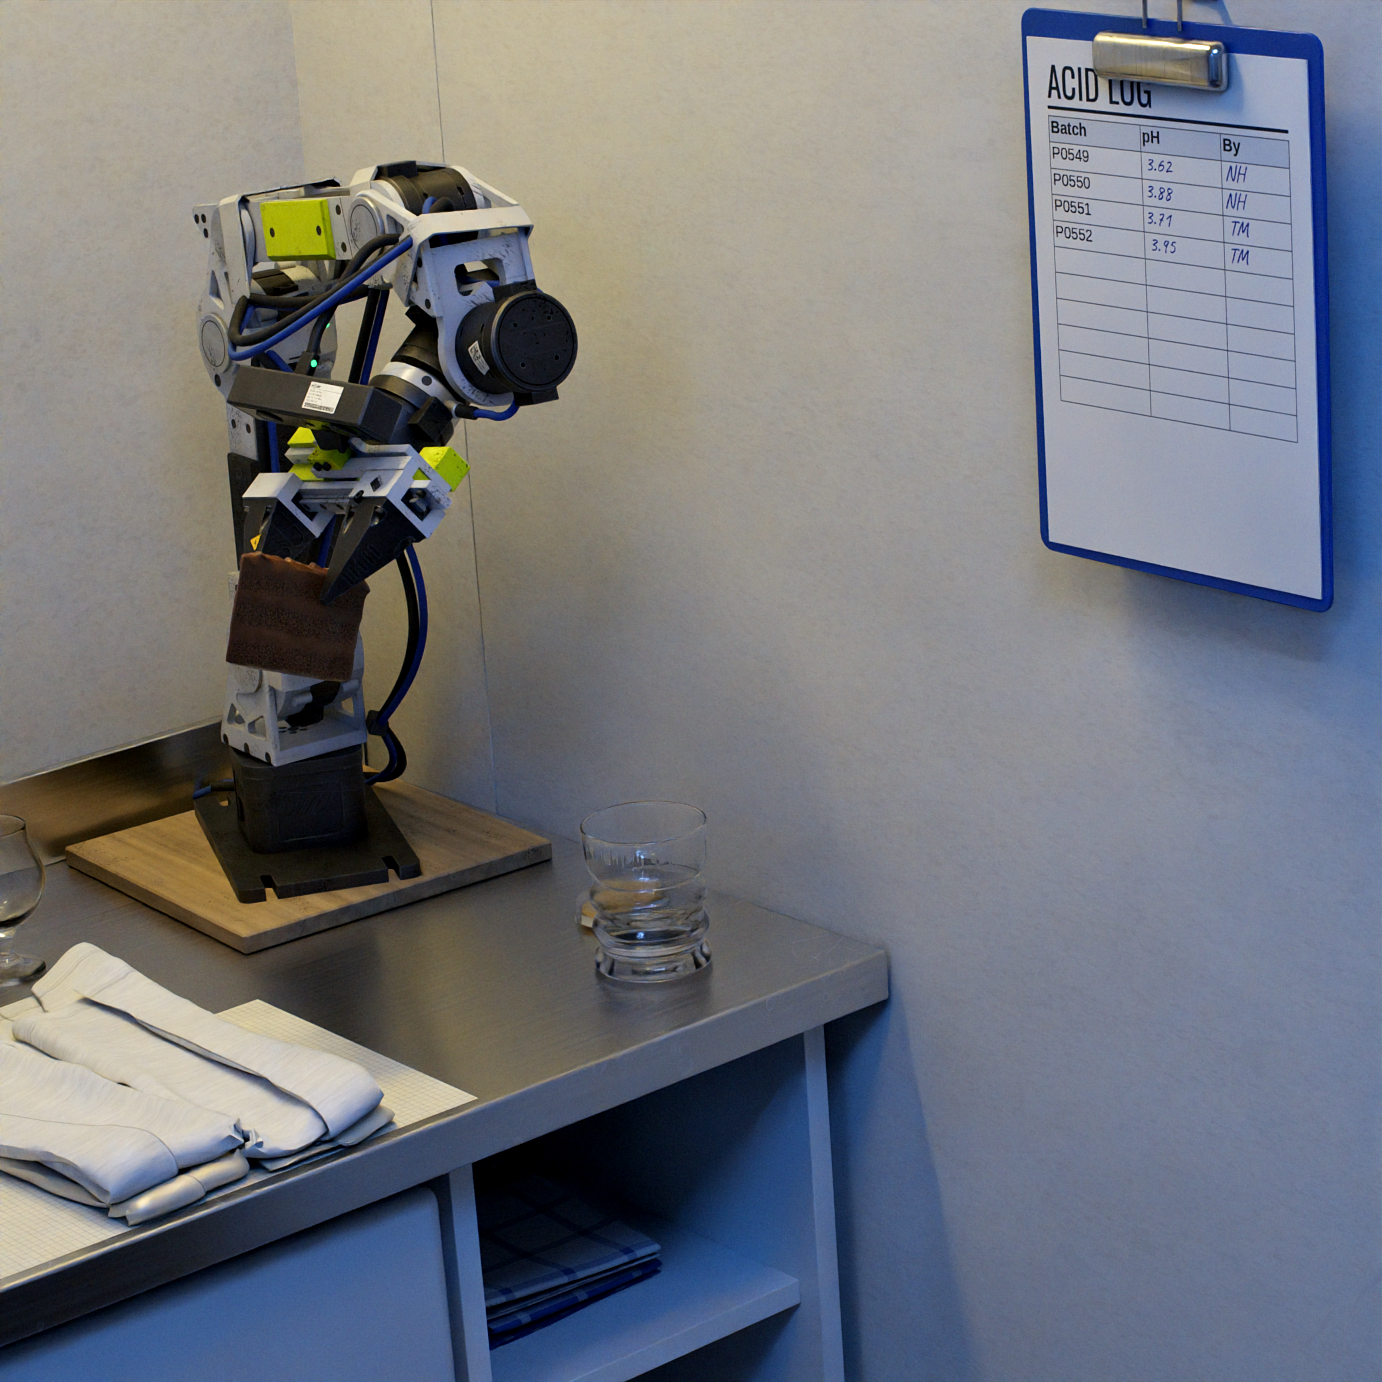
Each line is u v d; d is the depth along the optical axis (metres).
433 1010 2.459
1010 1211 2.489
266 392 2.355
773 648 2.538
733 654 2.572
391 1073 2.363
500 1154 2.779
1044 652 2.340
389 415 2.313
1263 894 2.246
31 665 2.744
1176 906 2.304
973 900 2.445
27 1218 2.186
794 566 2.502
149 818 2.817
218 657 2.852
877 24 2.320
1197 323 2.129
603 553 2.655
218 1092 2.300
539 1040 2.401
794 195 2.415
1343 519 2.129
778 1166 2.587
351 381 2.458
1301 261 2.060
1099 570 2.287
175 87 2.736
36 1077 2.326
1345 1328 2.277
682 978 2.487
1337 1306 2.278
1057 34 2.161
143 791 2.809
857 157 2.362
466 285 2.406
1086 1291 2.450
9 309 2.679
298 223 2.472
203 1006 2.487
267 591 2.293
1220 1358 2.368
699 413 2.539
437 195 2.398
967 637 2.390
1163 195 2.126
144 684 2.812
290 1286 2.264
